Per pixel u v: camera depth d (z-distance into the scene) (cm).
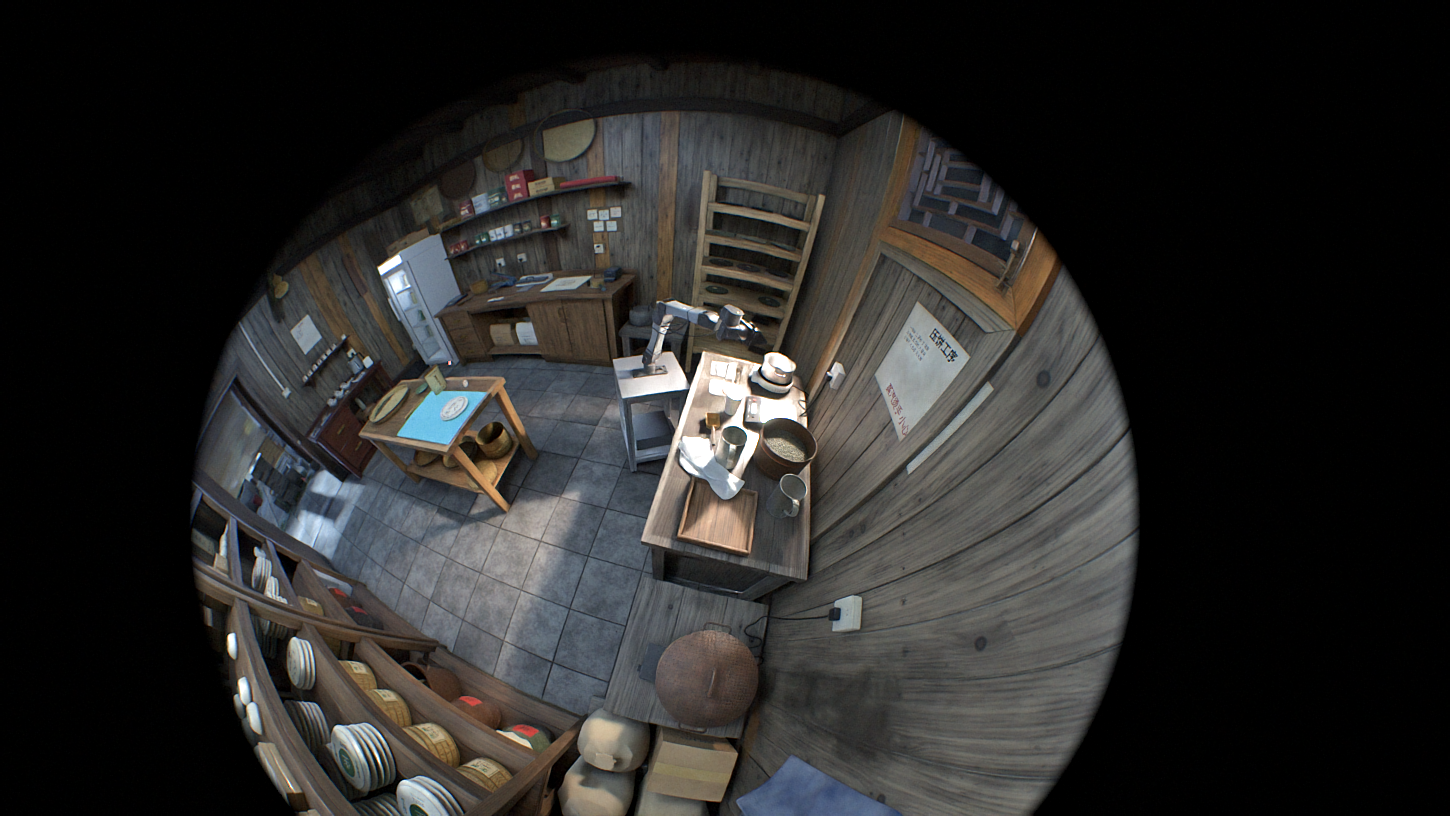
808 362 139.3
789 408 119.2
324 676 34.9
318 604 68.7
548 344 223.9
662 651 100.3
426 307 176.6
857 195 51.7
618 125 59.2
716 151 78.0
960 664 24.3
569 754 106.4
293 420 98.7
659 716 97.1
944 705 23.6
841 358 94.1
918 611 38.9
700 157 85.3
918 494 46.2
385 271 117.4
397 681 66.2
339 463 171.2
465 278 196.4
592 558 164.8
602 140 72.6
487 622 144.1
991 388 23.7
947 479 37.3
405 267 121.9
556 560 163.3
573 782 73.6
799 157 65.0
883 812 20.4
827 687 60.1
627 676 104.2
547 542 168.0
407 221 100.1
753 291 182.7
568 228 153.7
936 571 36.9
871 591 56.8
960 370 30.2
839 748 43.3
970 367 27.2
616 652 142.0
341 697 34.1
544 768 58.9
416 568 154.5
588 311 187.1
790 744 63.3
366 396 188.5
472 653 134.8
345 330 121.4
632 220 145.7
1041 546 14.4
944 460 38.4
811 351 134.8
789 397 129.3
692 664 78.8
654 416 181.9
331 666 37.5
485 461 166.2
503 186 101.8
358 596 129.1
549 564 162.1
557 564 162.3
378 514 171.4
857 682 49.3
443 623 140.5
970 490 30.9
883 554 55.7
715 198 115.5
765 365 121.8
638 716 96.8
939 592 34.7
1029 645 12.5
